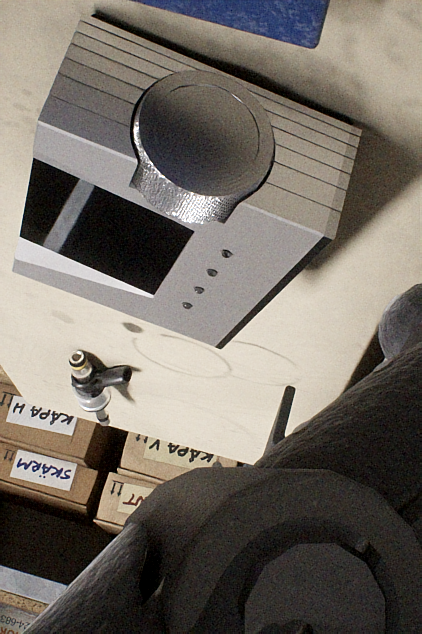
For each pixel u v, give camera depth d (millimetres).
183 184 221
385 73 226
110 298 311
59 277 307
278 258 248
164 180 220
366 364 403
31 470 1613
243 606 66
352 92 236
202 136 227
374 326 364
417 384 80
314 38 196
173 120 226
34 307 459
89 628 68
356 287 337
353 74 229
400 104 235
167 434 619
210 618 66
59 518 1954
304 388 455
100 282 301
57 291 429
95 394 517
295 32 196
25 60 264
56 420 1618
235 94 233
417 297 139
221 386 490
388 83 229
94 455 1651
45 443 1603
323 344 396
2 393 1646
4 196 351
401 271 316
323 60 228
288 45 226
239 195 225
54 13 241
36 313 467
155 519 79
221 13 197
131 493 1577
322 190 234
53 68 264
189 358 463
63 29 246
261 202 228
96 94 226
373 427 78
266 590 67
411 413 78
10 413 1629
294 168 234
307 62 230
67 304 441
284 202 230
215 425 564
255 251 248
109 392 530
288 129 237
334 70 230
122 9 232
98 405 524
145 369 501
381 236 298
